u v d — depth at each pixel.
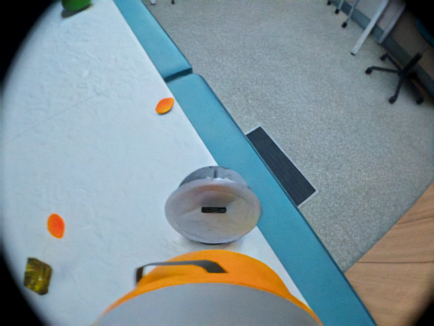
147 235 0.327
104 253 0.311
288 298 0.051
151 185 0.357
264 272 0.087
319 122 1.290
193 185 0.245
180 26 1.532
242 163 0.384
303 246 0.338
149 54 0.470
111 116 0.400
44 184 0.341
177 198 0.255
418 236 0.718
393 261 0.695
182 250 0.323
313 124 1.281
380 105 1.394
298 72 1.436
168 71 0.458
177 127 0.402
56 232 0.308
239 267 0.083
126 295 0.051
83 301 0.282
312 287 0.316
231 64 1.414
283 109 1.305
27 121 0.384
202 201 0.259
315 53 1.529
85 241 0.314
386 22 1.537
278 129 1.248
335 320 0.299
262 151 0.927
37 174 0.346
